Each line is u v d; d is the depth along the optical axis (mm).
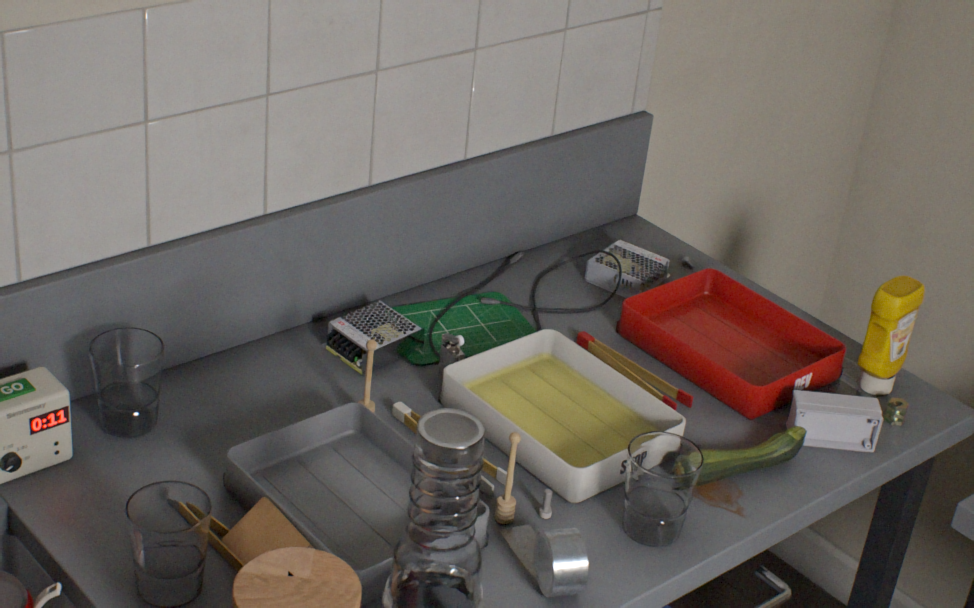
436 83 1888
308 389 1784
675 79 2204
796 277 2681
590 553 1580
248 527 1522
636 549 1593
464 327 1929
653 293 1974
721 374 1829
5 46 1485
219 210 1753
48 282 1627
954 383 2604
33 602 1471
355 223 1882
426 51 1852
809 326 1932
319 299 1901
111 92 1587
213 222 1755
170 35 1603
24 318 1624
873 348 1855
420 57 1850
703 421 1807
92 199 1632
